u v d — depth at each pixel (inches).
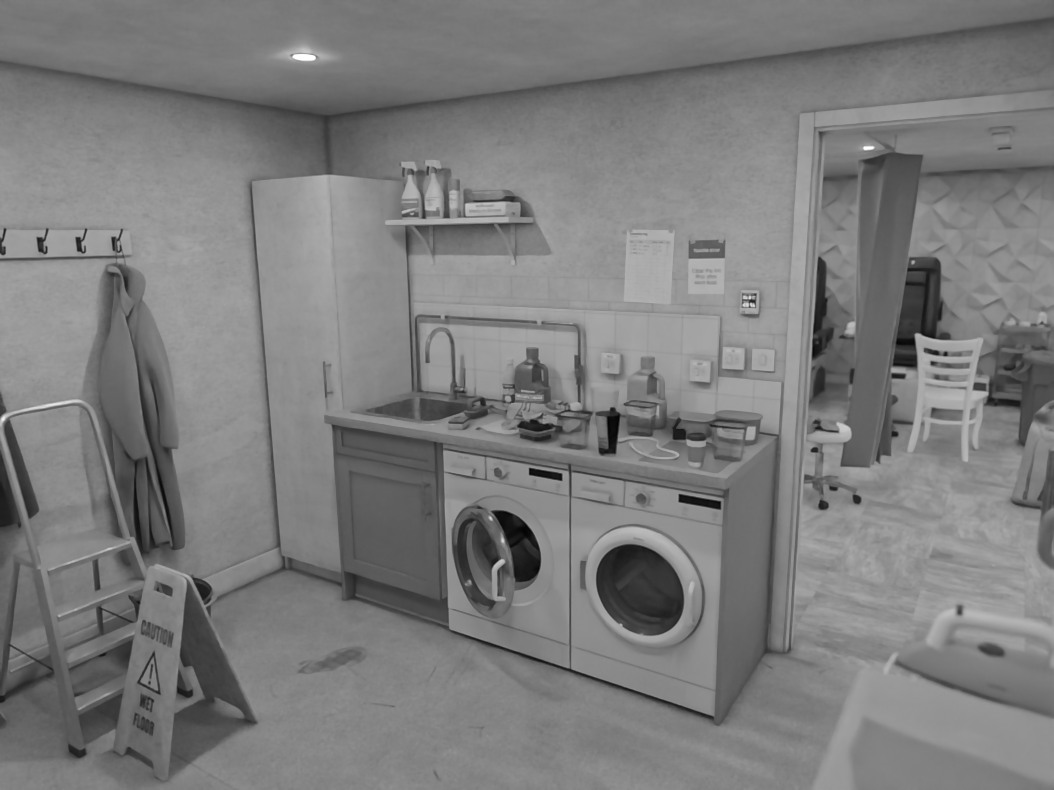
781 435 116.15
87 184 117.20
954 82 96.88
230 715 108.02
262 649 125.44
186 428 135.52
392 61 108.44
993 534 170.06
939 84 97.78
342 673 118.21
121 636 106.65
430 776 95.26
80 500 121.02
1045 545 59.40
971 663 53.39
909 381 263.47
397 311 148.56
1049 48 91.20
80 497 120.98
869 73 101.80
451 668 119.25
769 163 110.63
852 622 132.04
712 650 103.75
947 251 311.47
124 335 119.30
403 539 131.46
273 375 146.73
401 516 130.75
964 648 54.08
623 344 127.86
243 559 148.70
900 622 131.86
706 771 95.60
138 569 110.70
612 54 105.77
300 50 101.63
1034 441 184.65
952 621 54.10
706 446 110.61
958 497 194.26
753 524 109.19
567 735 102.84
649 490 104.48
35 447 114.60
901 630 129.19
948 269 312.22
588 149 125.49
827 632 128.81
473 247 141.28
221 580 144.14
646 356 121.51
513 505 118.22
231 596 144.37
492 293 140.75
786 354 113.61
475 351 144.79
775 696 111.04
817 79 105.31
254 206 141.25
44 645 118.27
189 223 132.14
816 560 157.46
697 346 120.95
